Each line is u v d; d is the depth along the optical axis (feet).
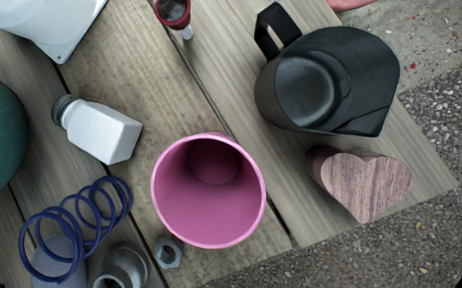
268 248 0.786
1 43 1.101
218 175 0.819
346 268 2.792
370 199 0.601
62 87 1.008
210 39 0.847
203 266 0.842
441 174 0.667
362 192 0.606
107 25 0.959
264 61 0.798
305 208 0.757
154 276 0.887
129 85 0.929
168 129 0.884
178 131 0.874
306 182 0.758
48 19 0.803
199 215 0.615
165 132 0.887
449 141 2.559
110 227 0.751
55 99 1.016
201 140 0.837
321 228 0.744
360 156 0.646
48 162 1.021
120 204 0.928
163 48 0.895
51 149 1.018
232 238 0.496
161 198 0.562
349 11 2.816
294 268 2.939
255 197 0.526
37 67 1.044
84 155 0.974
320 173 0.633
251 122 0.806
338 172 0.621
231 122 0.823
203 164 0.833
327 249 2.842
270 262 3.013
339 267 2.812
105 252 0.942
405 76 2.661
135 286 0.797
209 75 0.846
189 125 0.864
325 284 2.843
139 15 0.923
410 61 2.651
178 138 0.874
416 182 0.683
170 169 0.646
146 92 0.910
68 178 0.993
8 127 0.831
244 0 0.818
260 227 0.794
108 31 0.957
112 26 0.953
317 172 0.652
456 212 2.522
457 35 2.537
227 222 0.564
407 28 2.664
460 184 2.524
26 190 1.050
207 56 0.849
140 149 0.912
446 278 2.527
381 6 2.732
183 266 0.861
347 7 1.538
